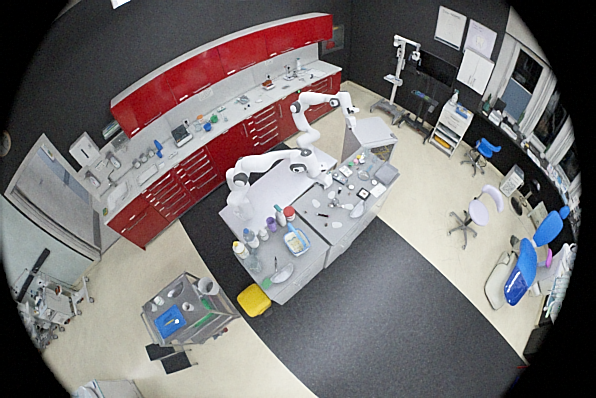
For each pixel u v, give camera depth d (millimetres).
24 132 851
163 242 2711
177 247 2656
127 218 2143
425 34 2274
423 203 2662
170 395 1544
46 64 730
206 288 1675
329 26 2585
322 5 2543
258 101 2704
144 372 1683
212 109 2723
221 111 2691
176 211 2671
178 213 2760
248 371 1783
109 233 2866
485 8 1096
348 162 2028
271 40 2231
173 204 2558
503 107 2029
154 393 1525
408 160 3092
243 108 2662
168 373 1585
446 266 2146
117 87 1601
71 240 2009
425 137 3140
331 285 2252
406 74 3130
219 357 1876
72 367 1401
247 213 1929
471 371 1295
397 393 1437
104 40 1140
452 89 2546
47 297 1519
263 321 2097
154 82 1664
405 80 3236
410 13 2179
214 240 2675
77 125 1445
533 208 2120
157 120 2235
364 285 2204
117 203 2206
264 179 2225
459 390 1199
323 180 1366
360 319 2004
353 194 1831
